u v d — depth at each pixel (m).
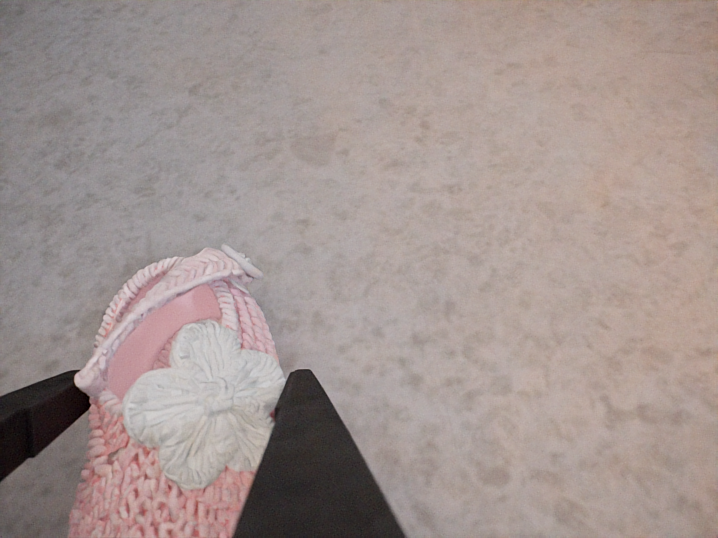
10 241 0.212
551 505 0.143
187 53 0.269
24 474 0.161
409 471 0.151
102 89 0.260
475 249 0.189
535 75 0.235
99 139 0.240
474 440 0.153
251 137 0.231
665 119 0.214
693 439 0.148
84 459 0.161
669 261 0.179
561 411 0.156
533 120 0.221
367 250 0.193
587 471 0.146
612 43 0.242
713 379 0.156
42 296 0.196
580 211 0.193
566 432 0.152
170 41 0.276
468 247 0.190
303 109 0.238
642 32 0.244
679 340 0.164
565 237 0.188
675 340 0.164
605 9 0.256
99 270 0.200
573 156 0.208
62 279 0.199
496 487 0.146
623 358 0.162
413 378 0.165
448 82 0.238
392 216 0.200
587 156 0.207
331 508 0.076
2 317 0.192
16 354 0.184
